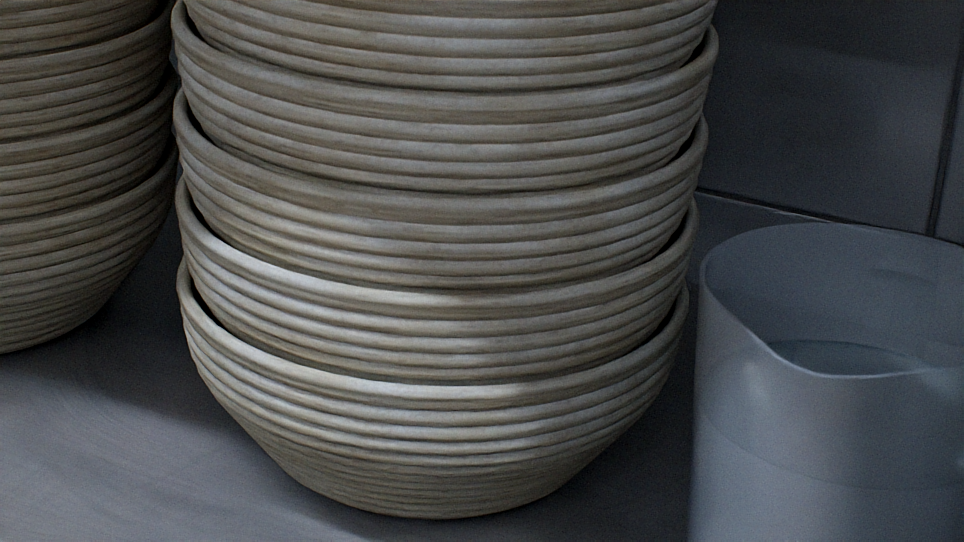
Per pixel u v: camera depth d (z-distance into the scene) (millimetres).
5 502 684
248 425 664
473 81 571
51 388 775
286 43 578
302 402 629
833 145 875
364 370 619
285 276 610
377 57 567
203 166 631
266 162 610
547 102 574
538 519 694
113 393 774
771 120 886
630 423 680
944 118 844
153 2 770
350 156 584
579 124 584
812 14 856
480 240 591
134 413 758
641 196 614
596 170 602
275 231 609
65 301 783
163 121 795
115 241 776
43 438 733
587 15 569
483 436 625
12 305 758
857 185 877
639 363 650
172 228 957
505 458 637
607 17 573
